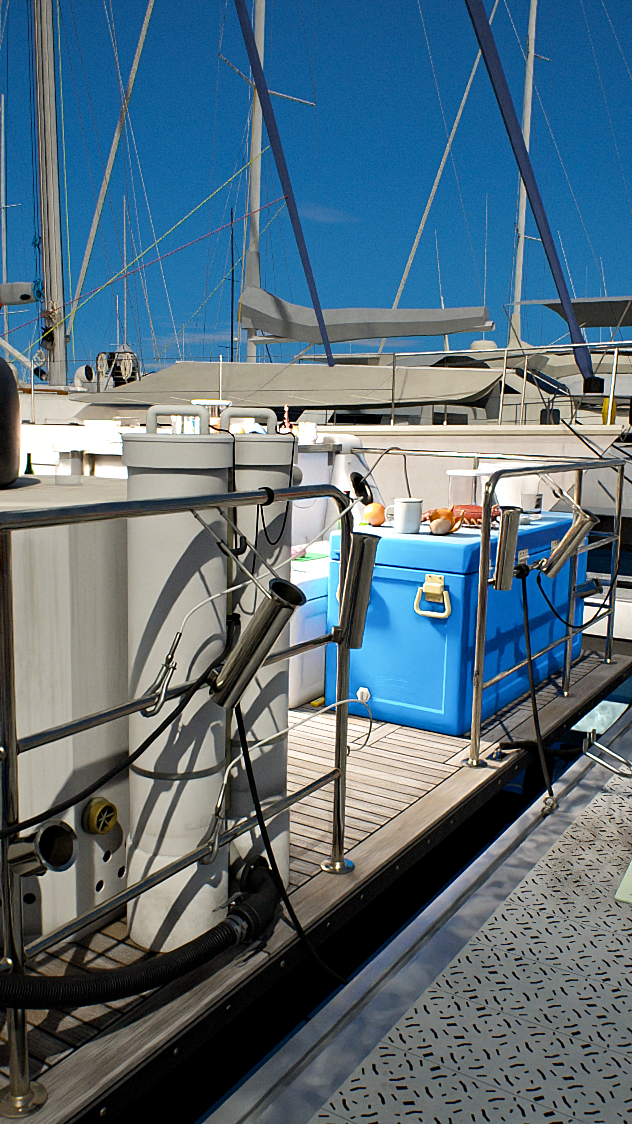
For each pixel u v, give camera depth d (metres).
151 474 1.503
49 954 1.602
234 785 1.752
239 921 1.568
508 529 2.448
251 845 1.763
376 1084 1.303
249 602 1.701
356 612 1.796
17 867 1.155
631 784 2.440
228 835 1.598
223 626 1.598
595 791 2.388
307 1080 1.308
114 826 1.700
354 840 2.080
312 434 4.091
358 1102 1.266
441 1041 1.399
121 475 3.267
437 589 2.739
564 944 1.673
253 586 1.698
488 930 1.716
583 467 3.132
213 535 1.417
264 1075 1.316
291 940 1.686
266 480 1.678
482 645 2.509
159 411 1.559
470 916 1.765
